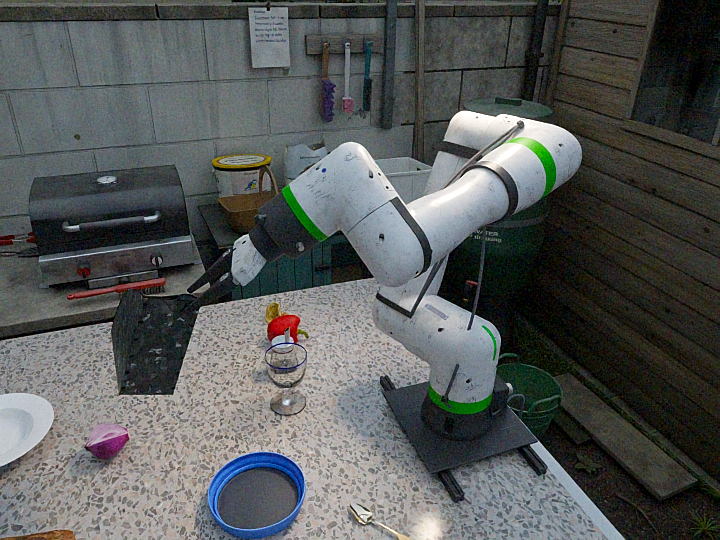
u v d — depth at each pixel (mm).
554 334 2999
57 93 1989
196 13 2036
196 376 1385
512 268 2500
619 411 2575
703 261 2121
